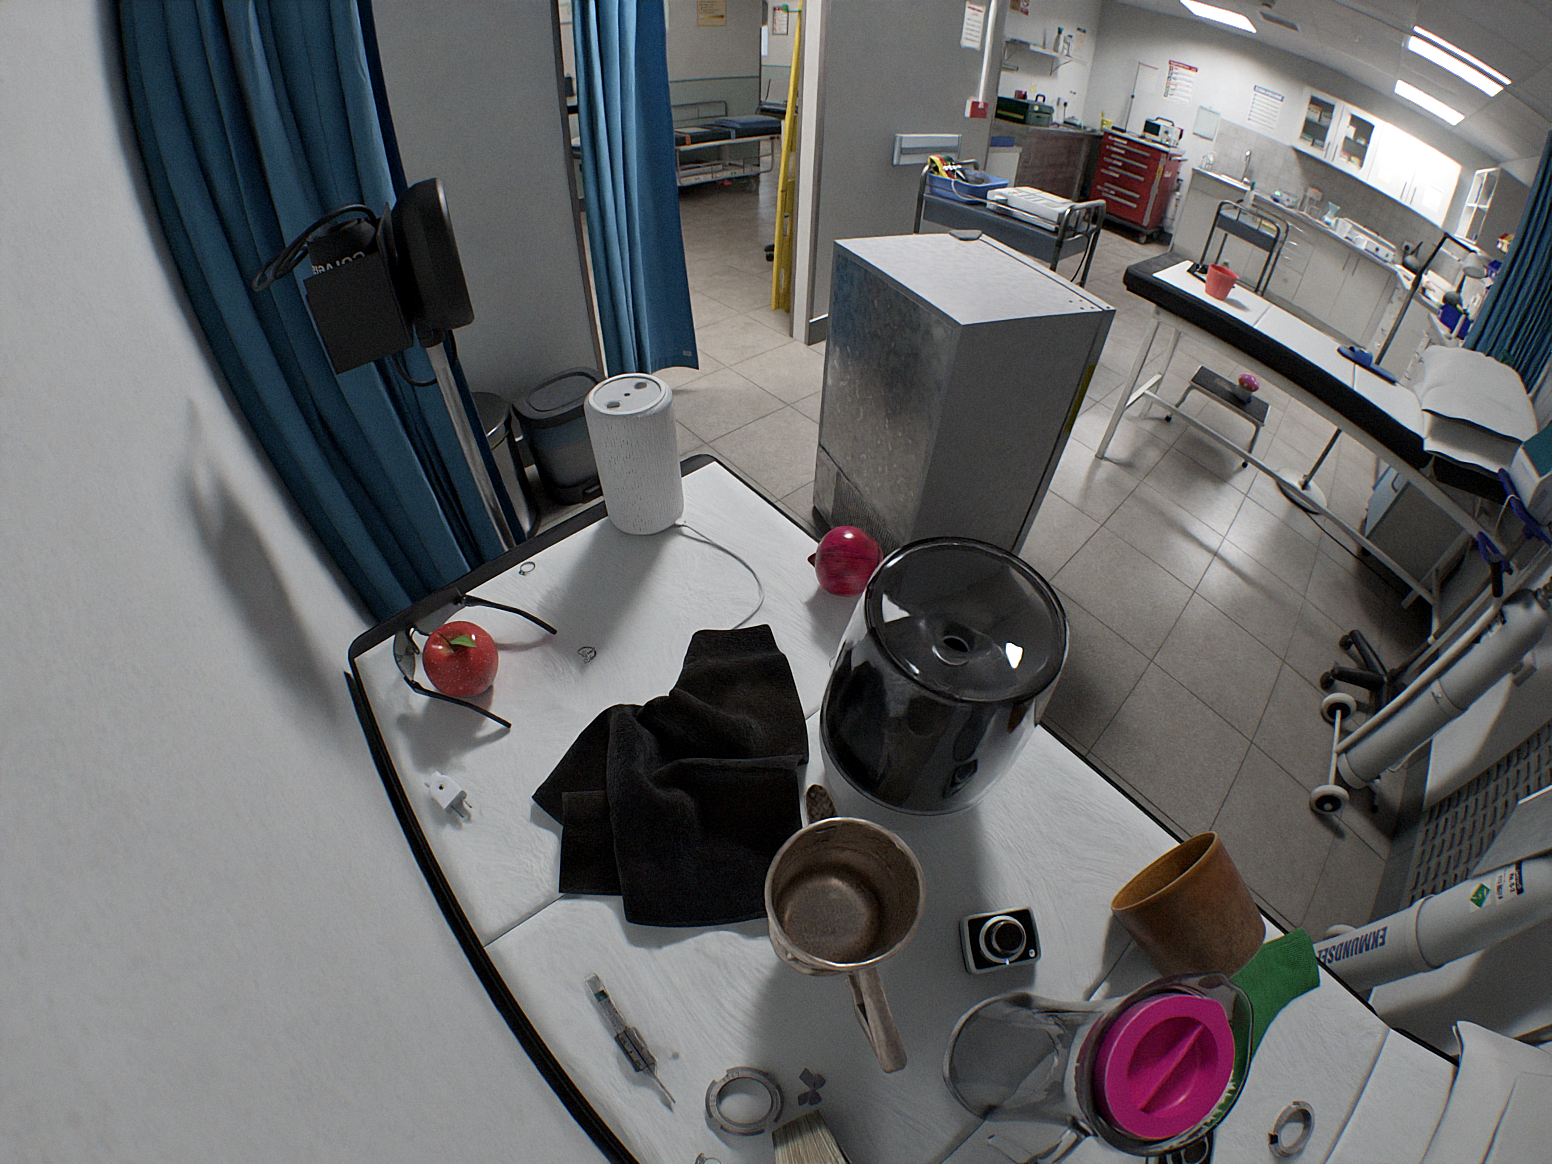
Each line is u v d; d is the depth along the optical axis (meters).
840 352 1.421
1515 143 1.109
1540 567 0.850
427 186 0.431
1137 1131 0.164
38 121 0.112
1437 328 1.731
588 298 1.782
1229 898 0.342
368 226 0.404
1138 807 0.509
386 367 0.775
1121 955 0.407
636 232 1.740
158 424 0.324
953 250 1.271
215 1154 0.064
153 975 0.100
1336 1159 0.198
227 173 0.441
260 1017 0.141
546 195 1.469
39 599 0.128
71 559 0.163
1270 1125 0.257
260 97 0.390
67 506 0.169
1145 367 2.730
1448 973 0.502
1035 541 1.821
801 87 1.843
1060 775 0.533
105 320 0.247
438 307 0.476
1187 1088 0.181
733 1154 0.308
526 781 0.520
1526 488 0.708
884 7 1.669
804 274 2.406
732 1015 0.389
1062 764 0.541
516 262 1.543
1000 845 0.488
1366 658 1.375
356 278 0.404
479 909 0.432
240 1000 0.137
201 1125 0.069
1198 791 1.233
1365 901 0.942
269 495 0.626
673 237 1.885
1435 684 0.877
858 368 1.366
